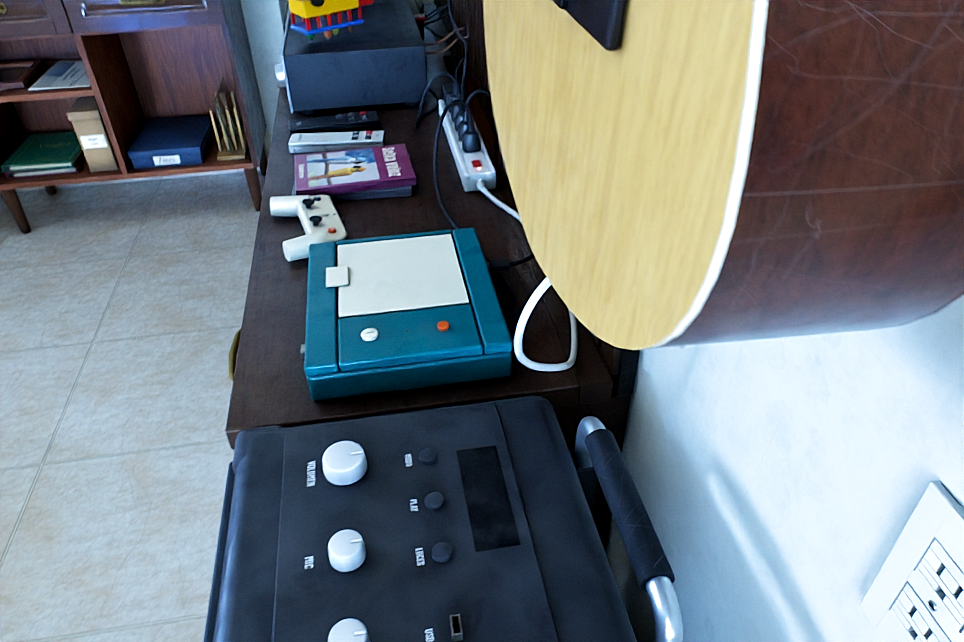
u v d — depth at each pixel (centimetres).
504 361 76.5
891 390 38.5
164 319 193.7
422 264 87.4
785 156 17.7
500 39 43.4
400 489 60.3
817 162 17.9
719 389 59.3
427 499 58.9
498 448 63.8
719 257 19.0
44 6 191.0
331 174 114.1
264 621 51.3
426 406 75.9
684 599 72.7
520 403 68.6
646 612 85.7
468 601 52.0
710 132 18.6
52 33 194.6
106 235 230.5
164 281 208.5
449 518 57.9
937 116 17.9
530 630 50.2
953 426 34.5
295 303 91.0
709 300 20.3
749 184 17.9
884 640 40.6
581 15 26.3
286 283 94.6
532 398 69.4
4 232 233.3
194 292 203.7
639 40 22.7
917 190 18.8
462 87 121.9
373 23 149.4
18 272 213.9
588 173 28.7
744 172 17.7
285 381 79.2
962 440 34.0
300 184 111.5
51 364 179.5
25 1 189.2
